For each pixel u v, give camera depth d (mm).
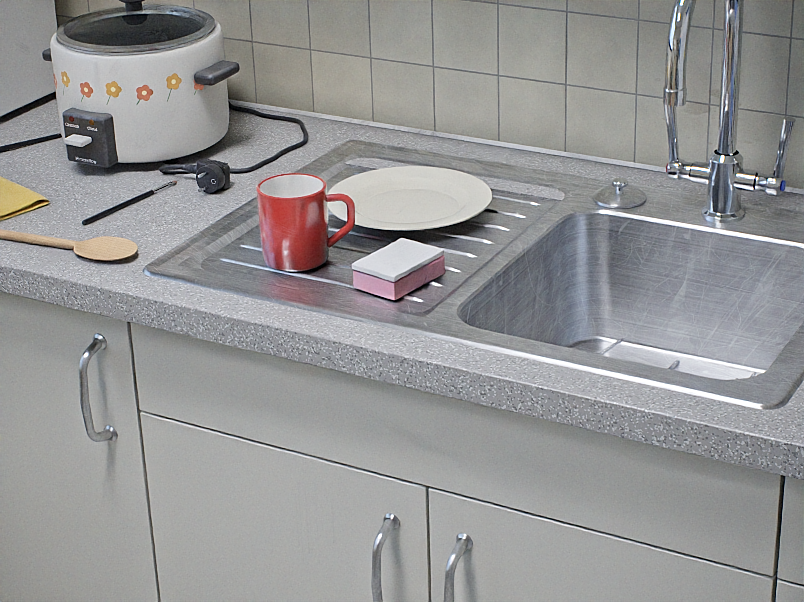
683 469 1727
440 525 1917
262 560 2080
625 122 2250
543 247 2074
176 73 2257
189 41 2268
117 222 2151
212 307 1916
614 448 1758
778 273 2043
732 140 2054
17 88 2517
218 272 2012
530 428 1801
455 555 1887
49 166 2341
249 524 2067
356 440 1928
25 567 2313
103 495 2177
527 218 2131
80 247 2065
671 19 1836
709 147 2205
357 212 2130
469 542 1901
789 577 1715
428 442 1878
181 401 2041
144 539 2171
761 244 2041
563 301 2148
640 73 2212
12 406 2196
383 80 2411
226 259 2042
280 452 1994
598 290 2167
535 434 1801
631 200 2139
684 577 1779
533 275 2058
